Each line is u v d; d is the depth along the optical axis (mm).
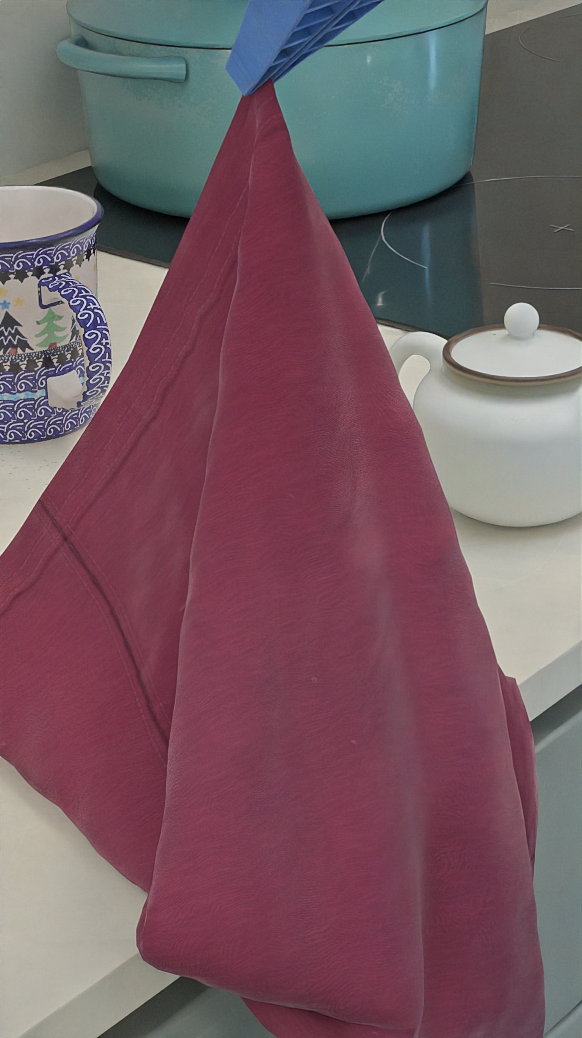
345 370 670
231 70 652
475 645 713
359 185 1240
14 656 743
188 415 695
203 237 680
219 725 632
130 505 721
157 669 701
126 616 720
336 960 648
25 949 637
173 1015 682
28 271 937
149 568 712
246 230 648
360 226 1246
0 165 1373
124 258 1218
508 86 1530
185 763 631
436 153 1265
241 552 641
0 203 1004
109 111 1261
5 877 671
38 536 749
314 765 653
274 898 635
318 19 614
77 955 634
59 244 937
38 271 939
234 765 632
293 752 649
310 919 644
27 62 1368
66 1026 617
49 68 1384
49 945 638
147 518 715
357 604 666
